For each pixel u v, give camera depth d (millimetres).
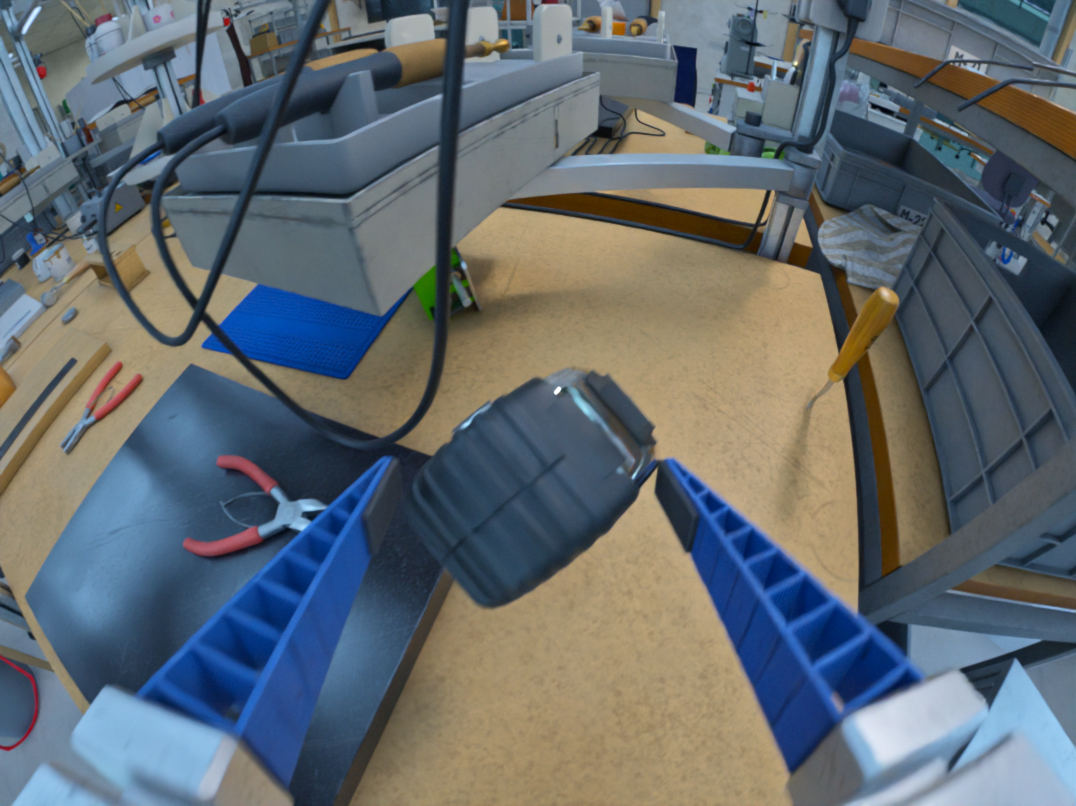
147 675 194
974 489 259
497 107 267
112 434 369
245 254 234
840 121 929
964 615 250
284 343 445
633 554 296
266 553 264
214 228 228
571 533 106
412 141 207
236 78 4507
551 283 498
